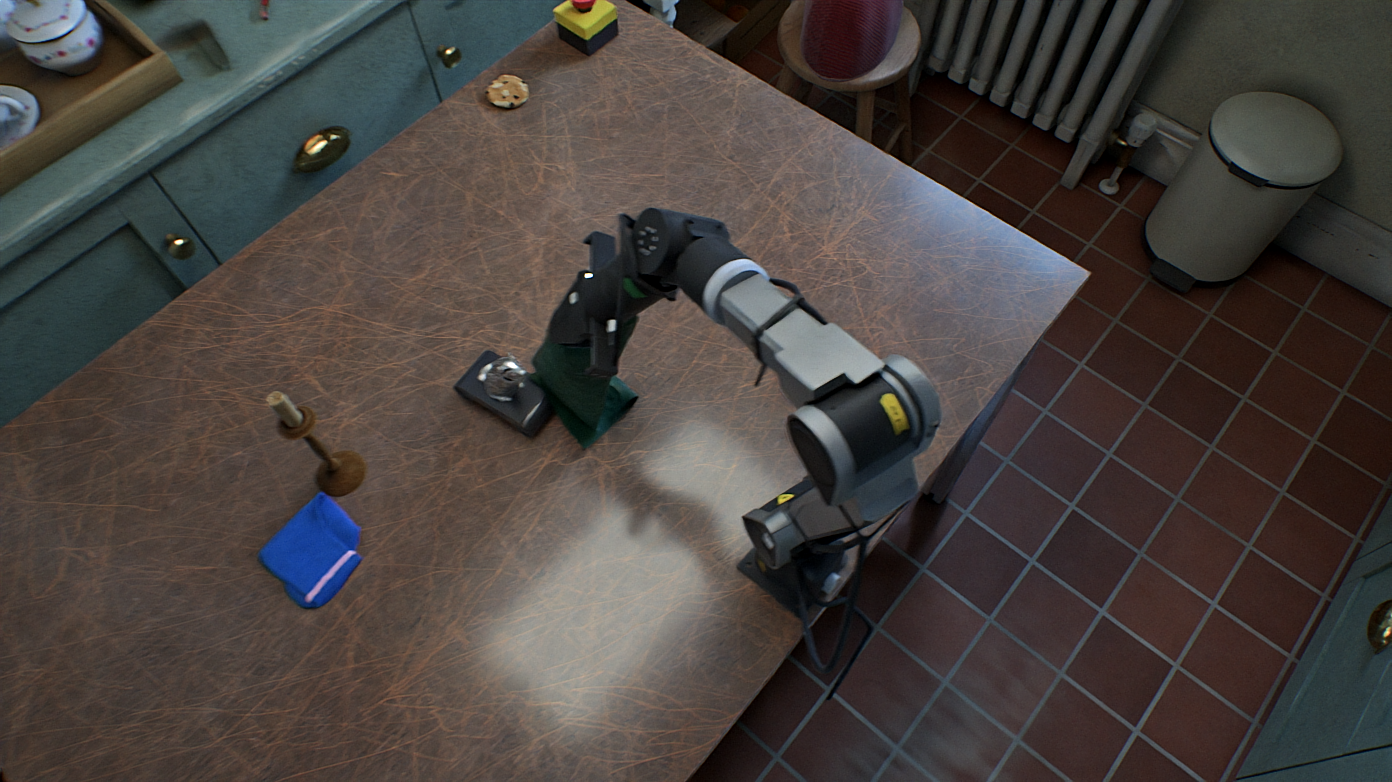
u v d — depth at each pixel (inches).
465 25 56.89
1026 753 64.12
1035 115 85.63
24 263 43.80
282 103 49.64
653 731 37.16
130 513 42.01
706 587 40.01
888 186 50.88
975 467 74.68
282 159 51.79
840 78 71.20
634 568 40.46
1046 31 79.05
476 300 47.51
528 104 54.27
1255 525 72.00
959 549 71.34
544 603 39.75
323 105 51.79
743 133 52.94
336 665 38.58
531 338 46.34
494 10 58.03
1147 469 74.41
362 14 49.69
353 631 39.26
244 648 38.97
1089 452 75.21
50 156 44.29
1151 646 67.58
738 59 97.52
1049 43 79.63
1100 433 76.03
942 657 67.37
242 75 47.38
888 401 25.03
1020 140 91.86
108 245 46.97
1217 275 81.26
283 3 50.05
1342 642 58.01
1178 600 69.20
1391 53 68.78
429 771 36.52
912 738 64.68
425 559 40.78
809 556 36.95
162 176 46.69
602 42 56.23
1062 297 47.16
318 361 45.83
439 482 42.57
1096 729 64.83
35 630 39.45
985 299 47.15
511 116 53.82
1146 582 69.90
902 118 84.19
